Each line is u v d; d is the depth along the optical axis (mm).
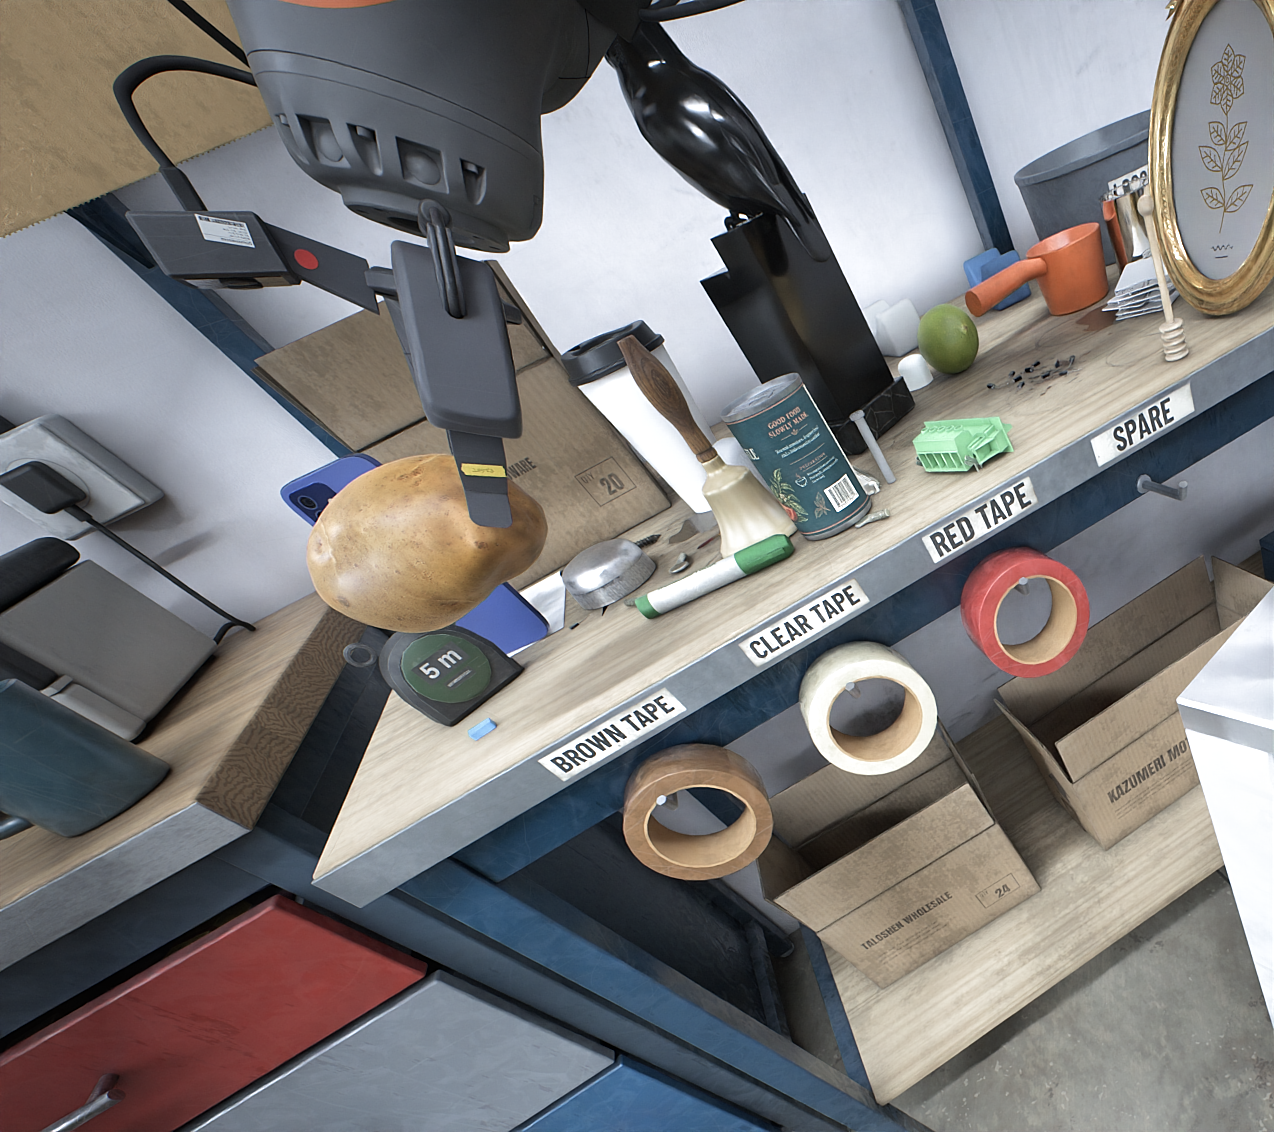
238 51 321
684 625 560
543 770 506
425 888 532
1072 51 966
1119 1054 1163
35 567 676
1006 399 676
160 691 712
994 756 1402
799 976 1483
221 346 719
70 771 529
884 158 932
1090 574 1439
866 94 891
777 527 608
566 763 511
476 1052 758
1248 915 371
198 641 791
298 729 660
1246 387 642
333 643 779
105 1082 595
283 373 594
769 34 823
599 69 776
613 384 632
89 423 741
